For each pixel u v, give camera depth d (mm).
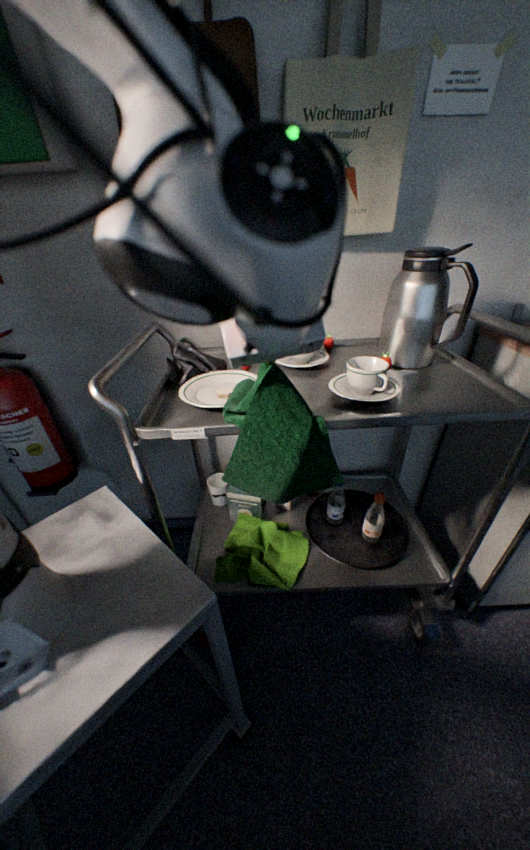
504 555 912
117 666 395
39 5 175
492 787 759
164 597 466
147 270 212
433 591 984
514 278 896
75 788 797
